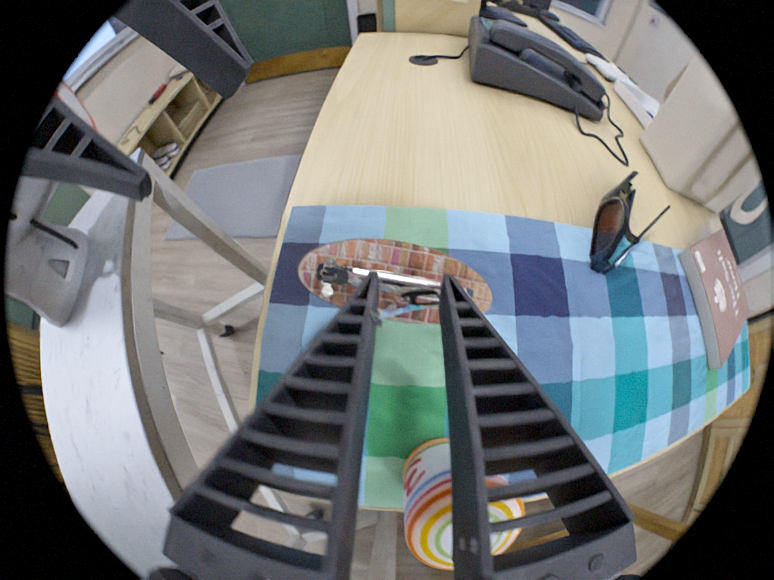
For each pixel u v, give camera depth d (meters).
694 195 0.198
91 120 0.121
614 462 0.122
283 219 0.199
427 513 0.070
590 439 0.133
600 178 0.211
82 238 0.178
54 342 0.143
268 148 1.271
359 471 0.060
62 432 0.101
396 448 0.142
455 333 0.078
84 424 0.114
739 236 0.832
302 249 0.188
